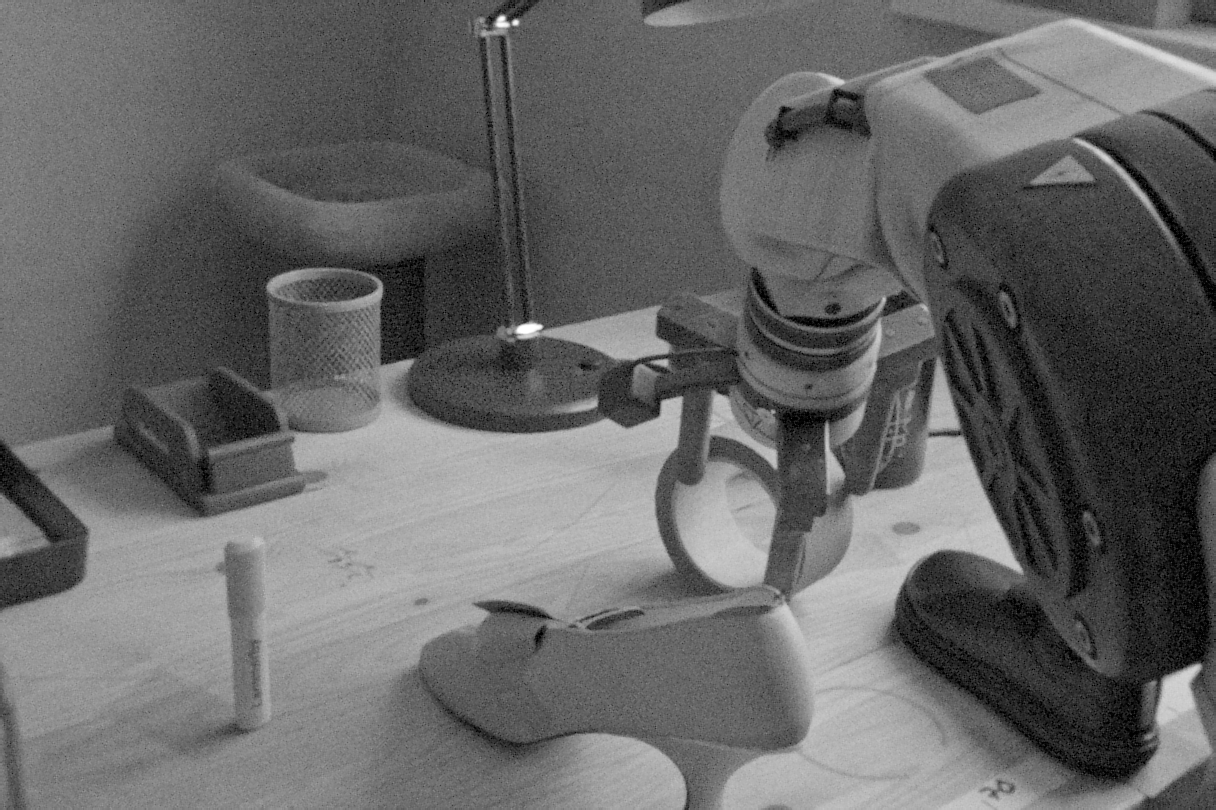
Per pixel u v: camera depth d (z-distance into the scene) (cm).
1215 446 24.8
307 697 80.8
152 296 214.1
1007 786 76.3
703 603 72.7
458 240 193.0
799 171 55.9
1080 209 26.3
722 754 67.5
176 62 205.2
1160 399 24.8
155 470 103.6
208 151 212.4
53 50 194.2
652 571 95.5
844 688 84.2
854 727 80.7
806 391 73.5
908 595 88.8
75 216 203.3
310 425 111.8
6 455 98.9
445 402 114.8
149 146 206.7
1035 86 36.4
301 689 81.5
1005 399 28.7
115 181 205.3
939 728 81.0
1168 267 25.3
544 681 72.8
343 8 218.3
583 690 71.3
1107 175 26.8
